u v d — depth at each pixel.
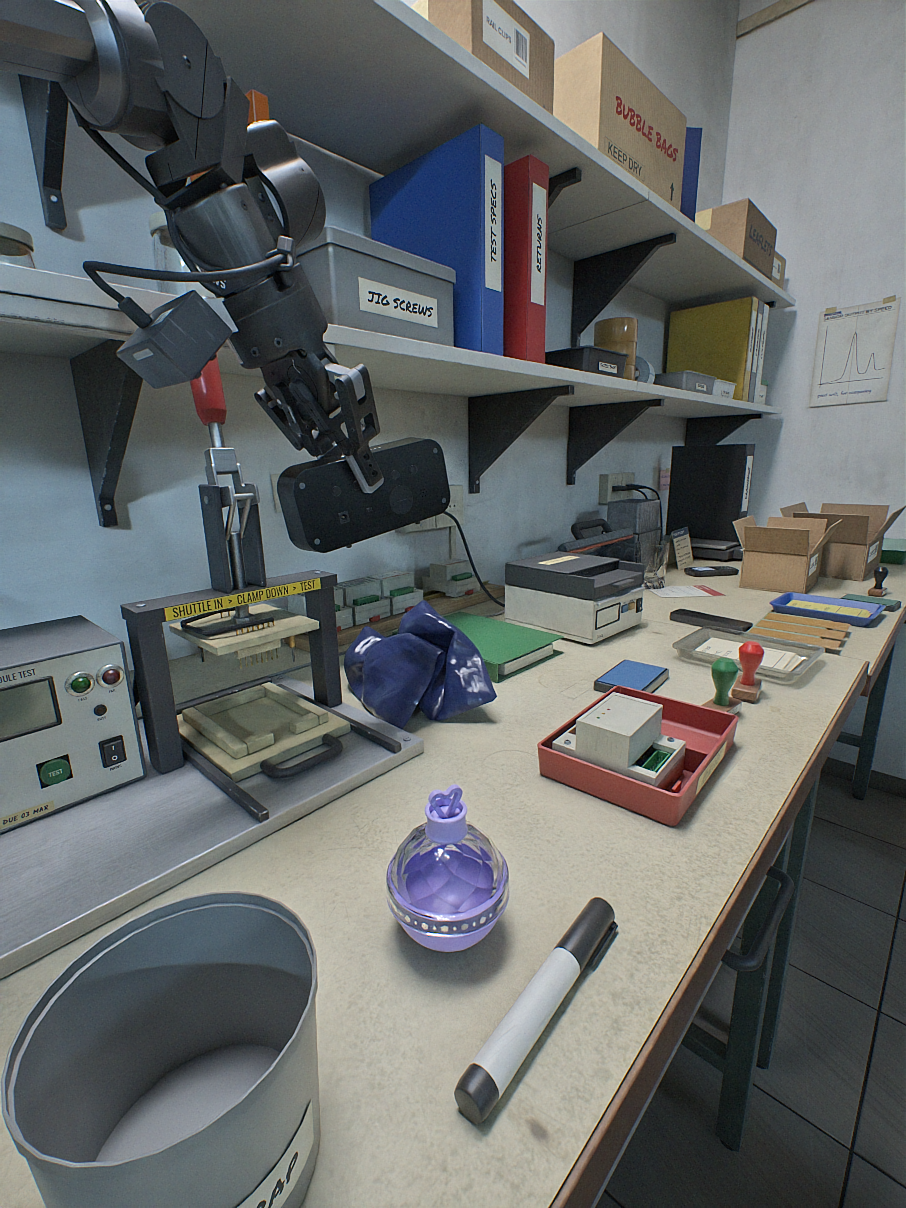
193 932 0.252
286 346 0.393
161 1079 0.254
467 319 0.814
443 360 0.727
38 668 0.407
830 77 1.685
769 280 1.601
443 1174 0.219
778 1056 1.105
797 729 0.563
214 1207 0.174
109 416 0.602
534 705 0.630
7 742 0.400
